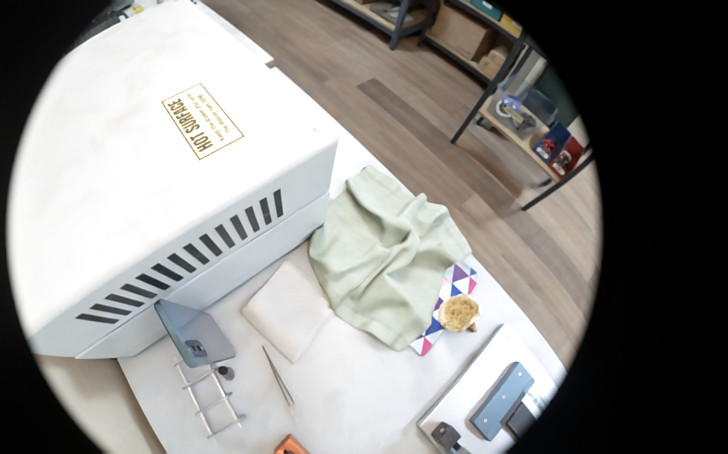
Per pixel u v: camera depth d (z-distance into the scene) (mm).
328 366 373
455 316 384
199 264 264
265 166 224
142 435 338
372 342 387
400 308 392
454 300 392
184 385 357
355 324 396
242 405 350
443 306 399
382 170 510
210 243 244
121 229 199
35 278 180
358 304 402
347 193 485
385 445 331
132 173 220
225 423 339
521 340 386
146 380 357
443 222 466
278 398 355
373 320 390
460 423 328
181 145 232
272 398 355
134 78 272
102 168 222
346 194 484
